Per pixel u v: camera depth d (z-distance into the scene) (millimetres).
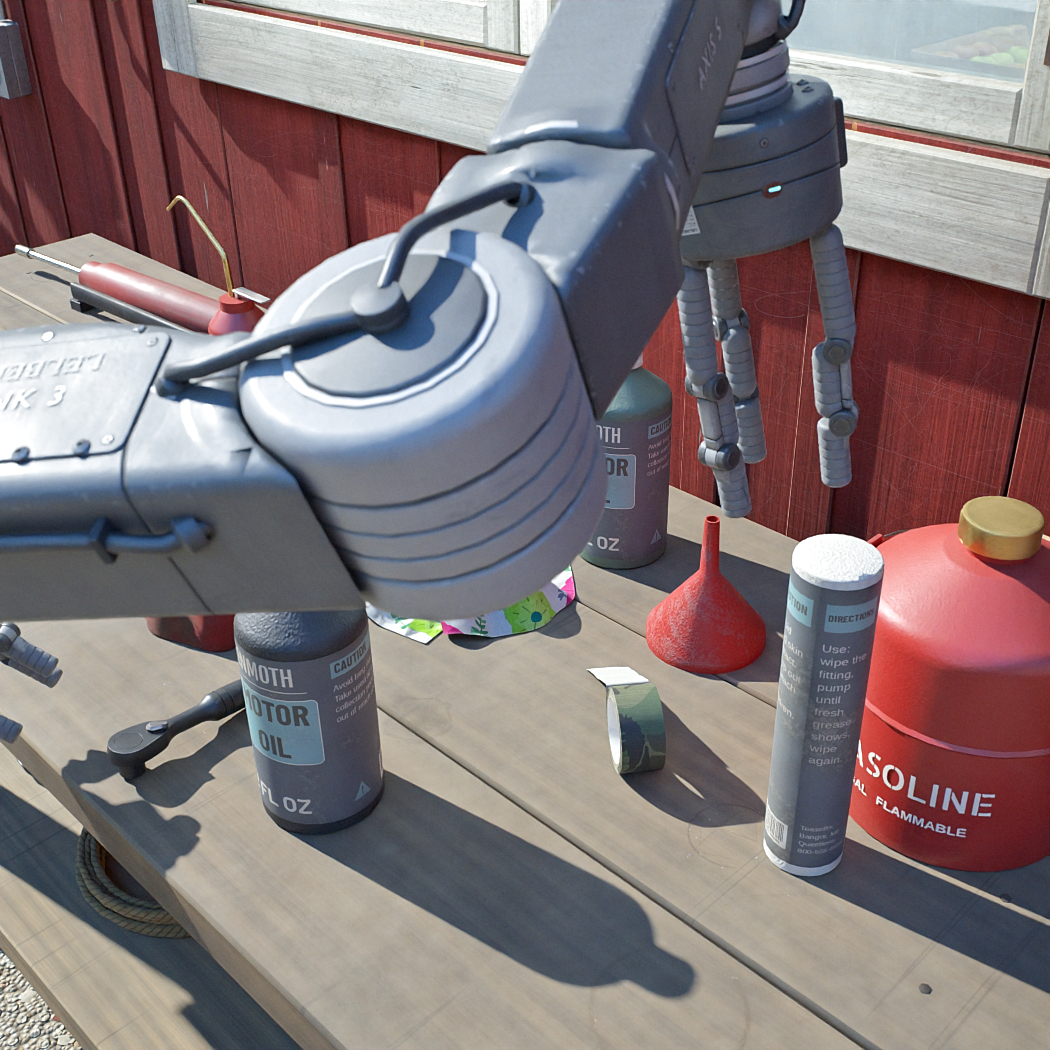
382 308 360
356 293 368
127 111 1981
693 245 607
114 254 1958
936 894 845
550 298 368
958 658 784
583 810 918
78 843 1751
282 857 884
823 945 811
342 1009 777
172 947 1642
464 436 346
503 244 385
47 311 1763
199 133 1856
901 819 862
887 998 776
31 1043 1791
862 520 1256
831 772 812
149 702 1032
